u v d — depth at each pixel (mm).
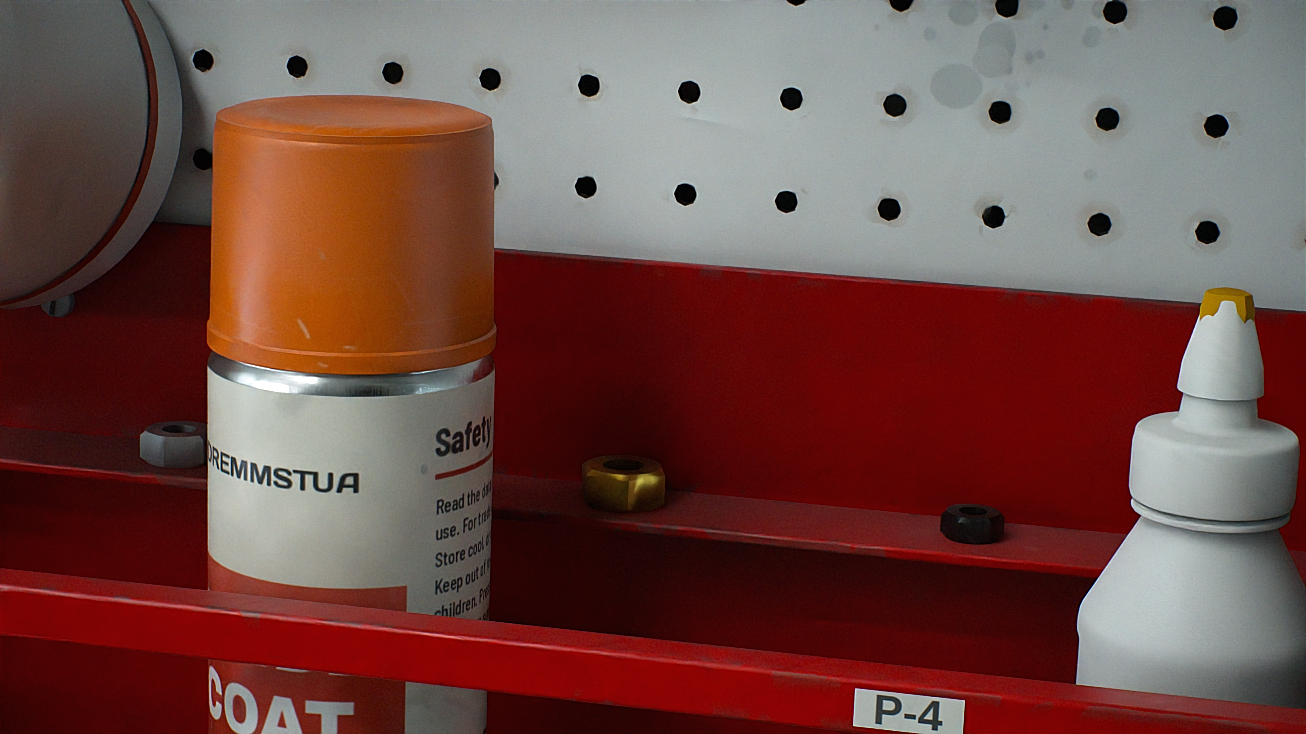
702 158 661
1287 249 635
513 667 561
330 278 574
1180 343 641
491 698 700
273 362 580
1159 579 562
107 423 708
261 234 577
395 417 583
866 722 546
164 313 698
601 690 558
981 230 650
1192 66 631
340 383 580
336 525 586
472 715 616
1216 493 555
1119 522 653
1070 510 655
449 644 564
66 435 707
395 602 592
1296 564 633
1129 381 645
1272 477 557
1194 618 557
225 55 683
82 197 637
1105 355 645
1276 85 627
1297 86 626
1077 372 648
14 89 589
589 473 655
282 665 573
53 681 728
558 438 681
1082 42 635
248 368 587
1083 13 634
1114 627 565
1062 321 646
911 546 636
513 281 675
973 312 650
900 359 657
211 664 614
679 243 667
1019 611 663
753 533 642
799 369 663
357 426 581
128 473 675
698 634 684
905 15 643
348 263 574
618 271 668
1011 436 655
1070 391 649
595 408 677
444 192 579
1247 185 633
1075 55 636
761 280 660
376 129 572
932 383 656
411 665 567
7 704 732
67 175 624
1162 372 643
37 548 720
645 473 654
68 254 653
